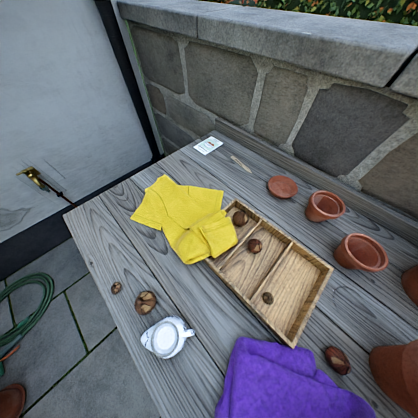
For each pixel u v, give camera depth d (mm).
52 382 878
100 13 702
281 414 254
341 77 356
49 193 1042
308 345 323
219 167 612
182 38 629
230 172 596
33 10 619
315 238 450
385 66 303
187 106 849
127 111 1068
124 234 460
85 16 714
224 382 284
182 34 588
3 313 1056
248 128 650
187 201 509
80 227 473
